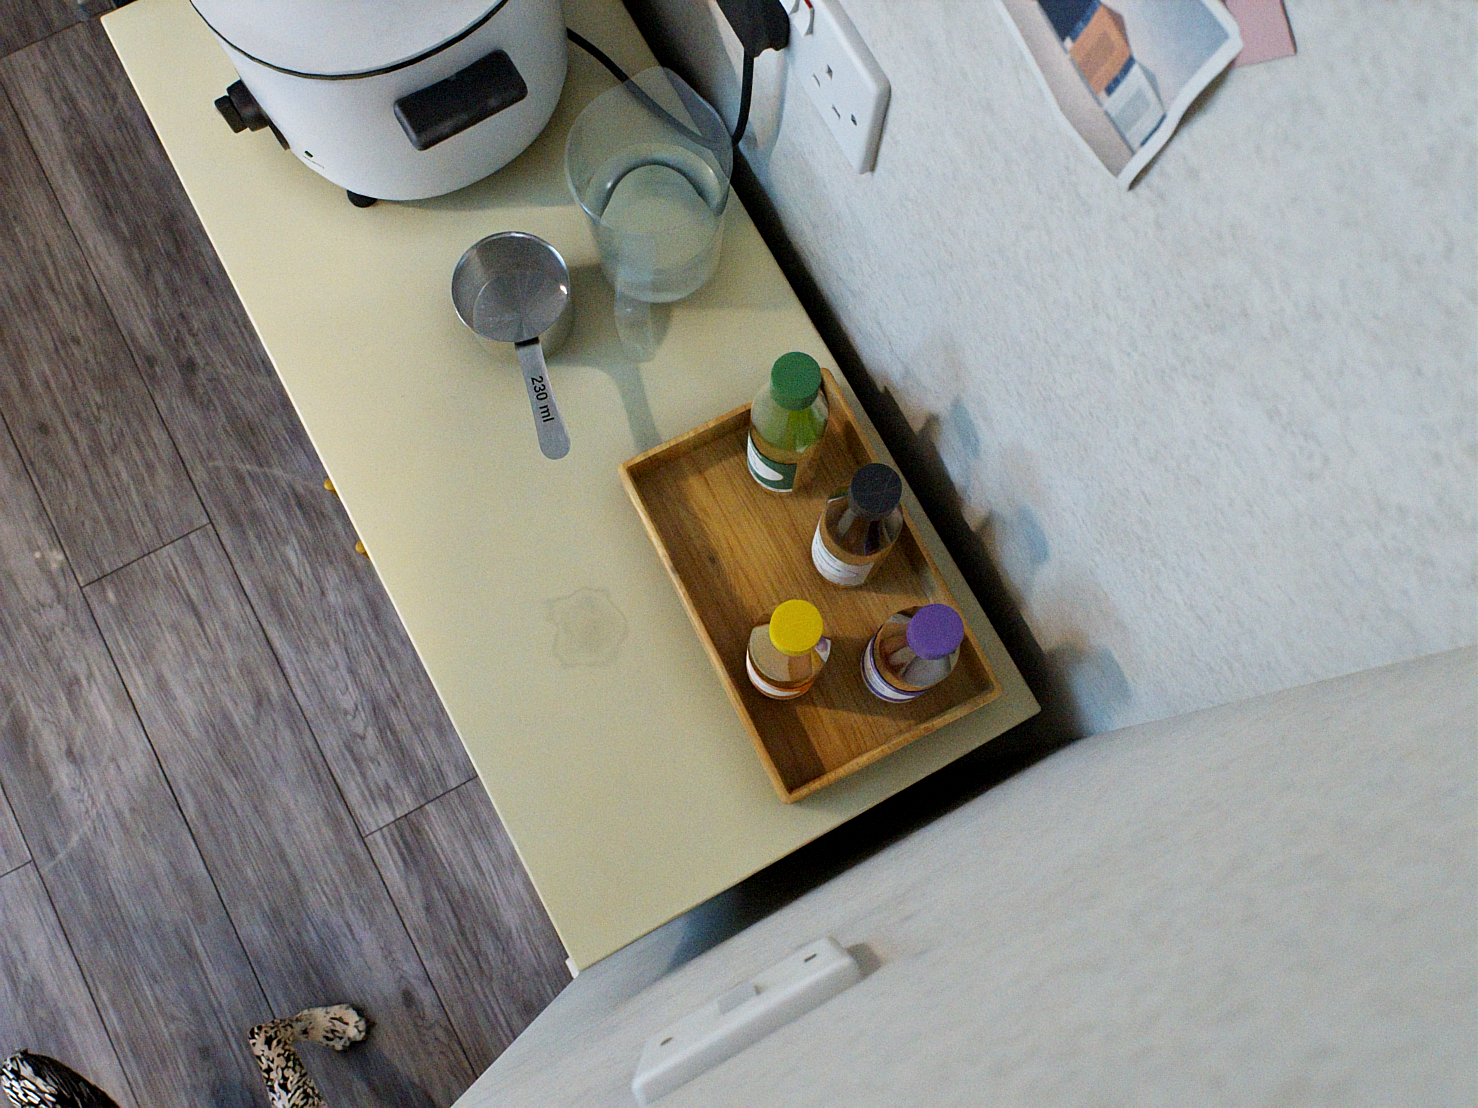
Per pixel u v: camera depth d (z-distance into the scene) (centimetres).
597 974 125.0
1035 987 29.7
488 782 83.5
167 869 165.4
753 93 84.3
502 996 162.7
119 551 173.9
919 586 85.8
